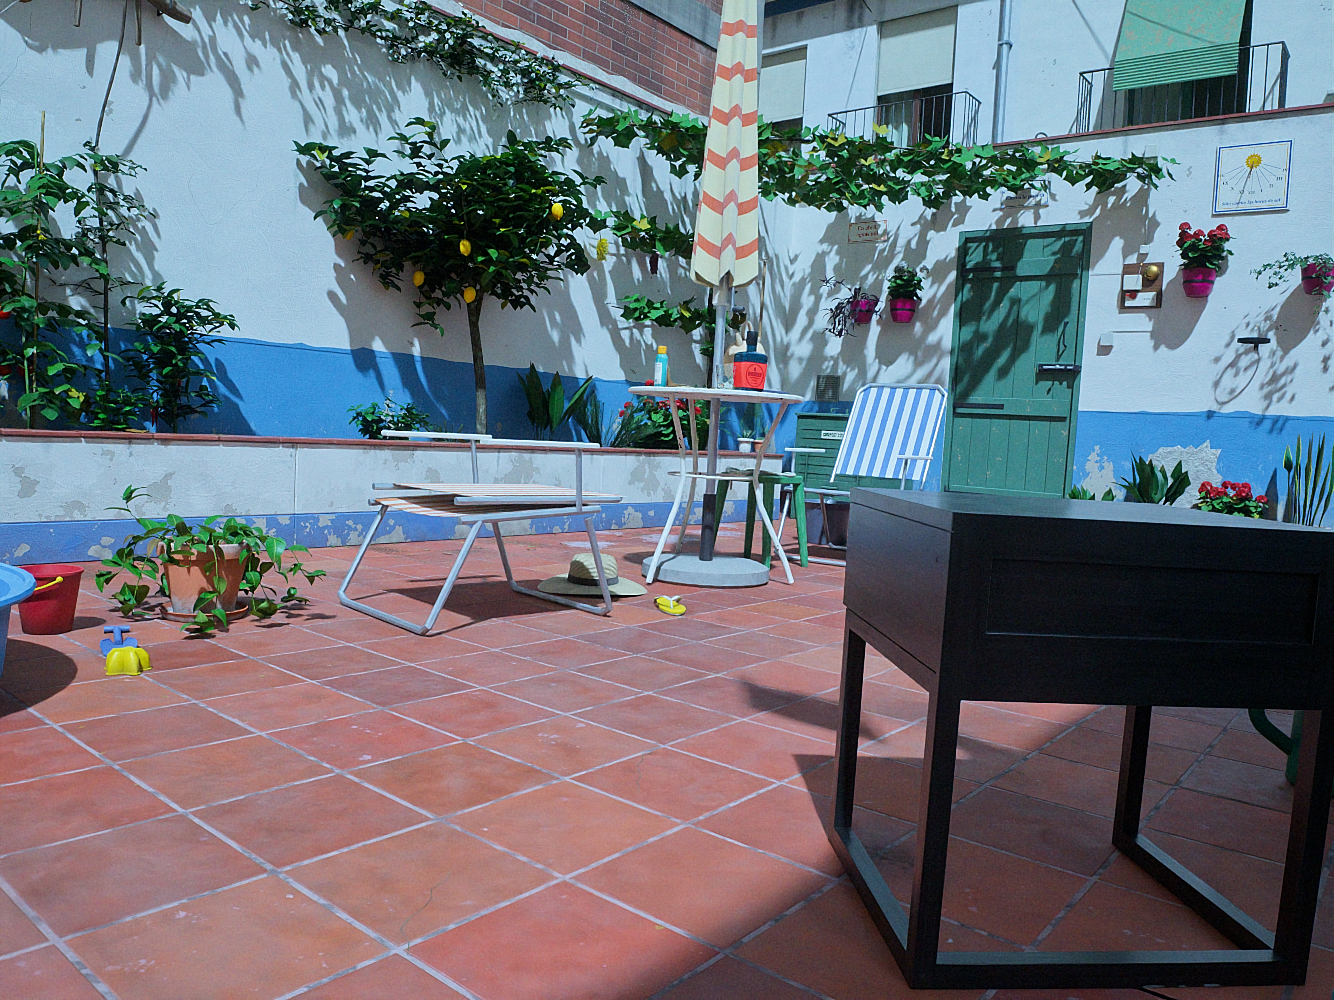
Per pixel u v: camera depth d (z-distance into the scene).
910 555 1.095
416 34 4.733
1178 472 5.625
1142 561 0.989
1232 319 5.668
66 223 3.675
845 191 6.587
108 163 3.454
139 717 1.732
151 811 1.335
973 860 1.342
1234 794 1.656
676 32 6.373
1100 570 0.997
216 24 4.037
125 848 1.217
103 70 3.718
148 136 3.875
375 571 3.526
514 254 4.717
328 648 2.337
